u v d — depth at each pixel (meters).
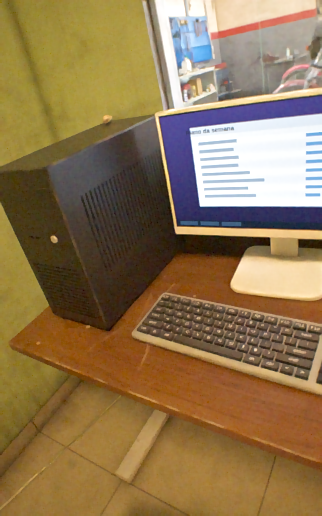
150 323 0.663
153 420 1.255
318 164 0.564
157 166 0.772
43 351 0.689
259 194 0.640
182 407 0.510
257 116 0.571
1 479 1.207
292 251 0.760
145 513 1.017
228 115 0.592
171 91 0.977
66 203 0.554
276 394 0.492
